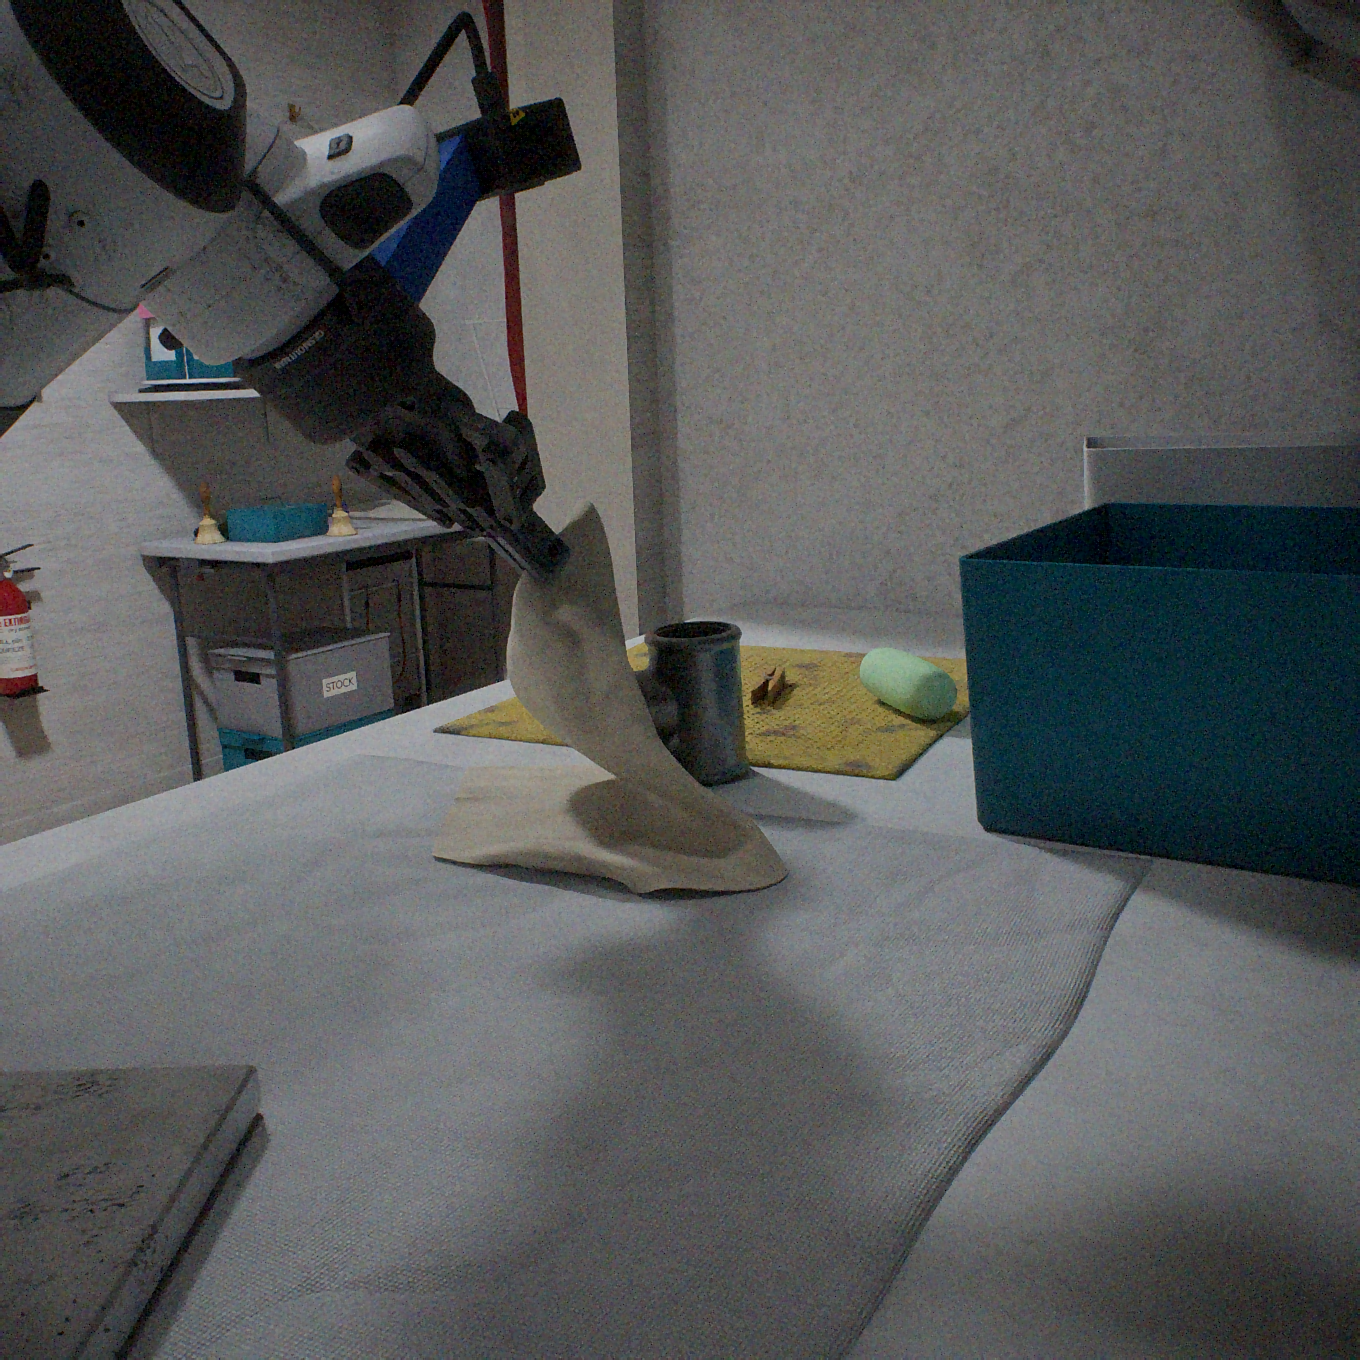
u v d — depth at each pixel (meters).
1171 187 1.020
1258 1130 0.384
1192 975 0.481
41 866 0.633
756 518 1.266
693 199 1.232
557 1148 0.386
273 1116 0.408
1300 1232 0.339
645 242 1.254
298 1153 0.388
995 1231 0.343
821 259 1.179
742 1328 0.310
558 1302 0.321
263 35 3.842
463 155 0.593
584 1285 0.327
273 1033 0.460
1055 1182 0.363
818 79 1.147
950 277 1.123
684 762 0.718
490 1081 0.424
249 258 0.504
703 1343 0.305
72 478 3.456
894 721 0.829
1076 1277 0.325
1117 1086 0.410
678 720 0.713
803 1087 0.413
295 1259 0.341
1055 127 1.055
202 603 3.832
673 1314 0.315
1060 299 1.080
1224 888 0.558
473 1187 0.368
